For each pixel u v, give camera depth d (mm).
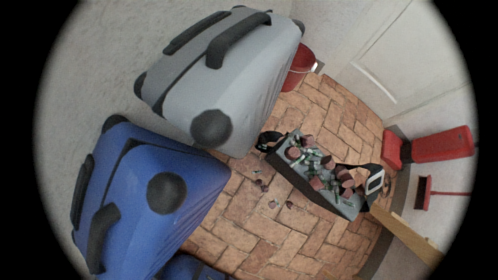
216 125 119
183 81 131
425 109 348
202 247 484
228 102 129
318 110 733
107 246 62
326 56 641
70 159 69
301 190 511
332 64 711
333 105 755
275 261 481
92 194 80
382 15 243
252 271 456
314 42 604
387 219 343
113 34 72
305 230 538
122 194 89
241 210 560
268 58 152
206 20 158
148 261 84
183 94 126
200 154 374
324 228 540
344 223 546
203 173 223
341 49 559
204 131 116
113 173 93
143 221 86
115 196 87
